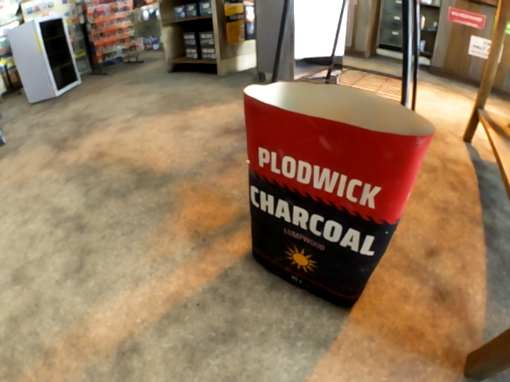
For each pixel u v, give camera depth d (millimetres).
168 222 633
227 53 1776
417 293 440
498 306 375
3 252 531
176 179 781
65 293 455
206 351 383
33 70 1795
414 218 607
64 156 968
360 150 253
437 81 1939
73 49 2681
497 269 446
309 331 406
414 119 287
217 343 395
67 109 1590
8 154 1075
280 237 420
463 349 329
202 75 1916
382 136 228
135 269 517
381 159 244
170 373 349
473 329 354
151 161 876
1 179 860
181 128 1088
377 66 2240
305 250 399
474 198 654
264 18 1299
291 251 423
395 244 546
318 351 376
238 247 566
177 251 559
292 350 381
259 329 415
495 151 559
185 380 341
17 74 4086
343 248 345
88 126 1230
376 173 257
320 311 436
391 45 3460
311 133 283
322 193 315
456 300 411
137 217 649
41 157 988
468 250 505
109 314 428
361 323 408
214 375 350
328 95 350
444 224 581
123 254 550
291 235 400
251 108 313
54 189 770
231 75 1849
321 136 279
